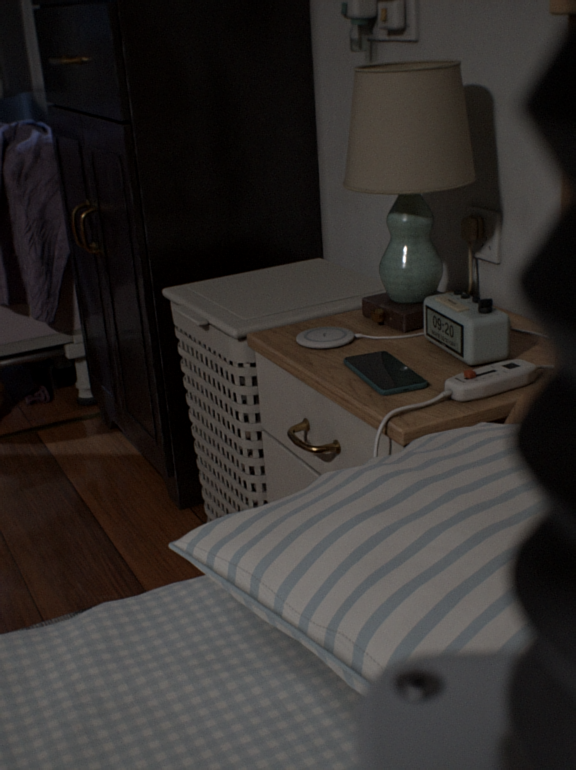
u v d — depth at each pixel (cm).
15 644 92.1
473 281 174.0
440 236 180.0
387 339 156.1
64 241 267.8
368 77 146.1
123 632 93.1
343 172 206.6
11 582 203.8
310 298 178.6
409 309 158.4
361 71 147.0
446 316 144.9
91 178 223.5
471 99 163.0
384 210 195.4
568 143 5.7
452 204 174.5
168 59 193.8
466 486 88.7
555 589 7.0
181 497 226.8
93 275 242.1
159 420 218.6
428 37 169.7
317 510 89.5
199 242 208.8
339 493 91.6
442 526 82.5
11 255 265.8
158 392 216.1
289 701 82.6
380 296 166.1
